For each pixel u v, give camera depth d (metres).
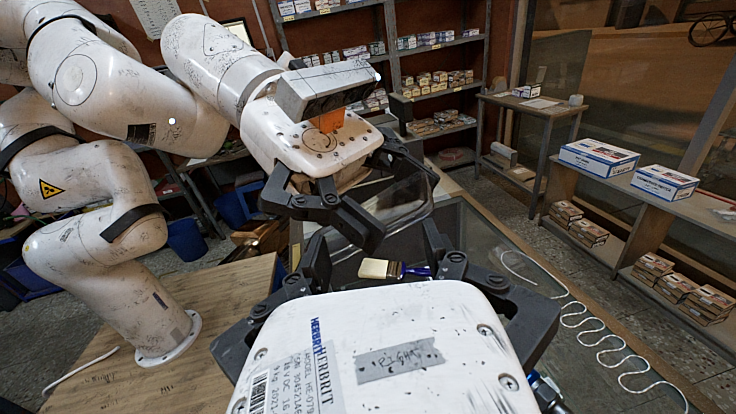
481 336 0.093
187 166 2.126
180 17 0.266
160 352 0.535
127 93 0.227
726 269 1.467
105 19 1.875
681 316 1.237
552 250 1.771
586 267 1.622
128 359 0.560
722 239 1.625
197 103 0.290
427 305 0.108
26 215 2.070
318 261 0.170
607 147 1.493
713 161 1.729
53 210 0.429
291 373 0.090
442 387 0.078
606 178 1.405
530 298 0.122
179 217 2.801
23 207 2.229
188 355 0.543
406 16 2.372
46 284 2.239
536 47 2.771
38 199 0.407
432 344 0.091
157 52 2.111
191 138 0.292
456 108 2.901
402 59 2.537
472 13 2.435
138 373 0.530
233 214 2.535
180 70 0.267
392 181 0.829
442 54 2.596
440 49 2.570
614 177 1.405
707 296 1.161
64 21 0.241
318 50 2.348
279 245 1.953
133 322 0.487
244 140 0.240
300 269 0.170
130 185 0.435
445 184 0.927
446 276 0.134
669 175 1.208
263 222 1.825
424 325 0.099
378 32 2.354
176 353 0.540
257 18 2.146
